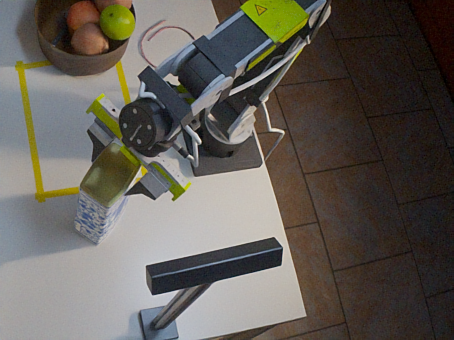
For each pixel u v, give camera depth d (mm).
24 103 1271
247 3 821
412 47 2248
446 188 2032
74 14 1246
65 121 1256
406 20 2297
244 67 815
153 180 934
